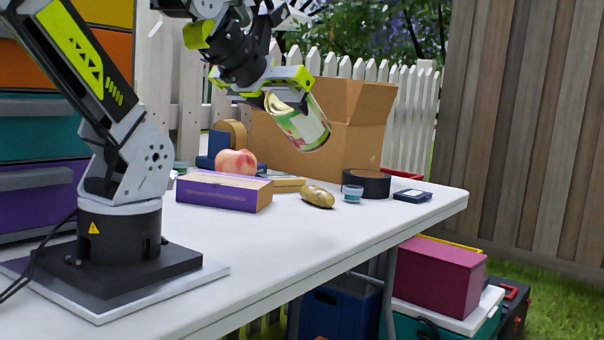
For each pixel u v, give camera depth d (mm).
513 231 2840
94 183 572
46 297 533
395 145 2564
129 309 510
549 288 2670
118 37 723
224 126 1259
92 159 589
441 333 1518
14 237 652
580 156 2627
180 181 947
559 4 2615
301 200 1055
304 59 5406
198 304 547
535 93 2708
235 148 1248
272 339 1801
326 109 1242
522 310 2050
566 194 2670
